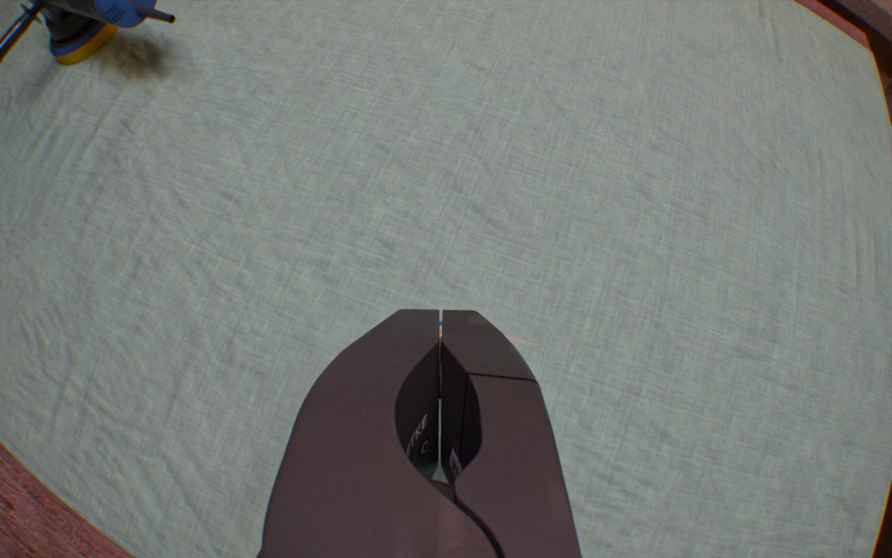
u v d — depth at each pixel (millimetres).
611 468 249
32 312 253
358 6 341
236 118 305
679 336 273
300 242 279
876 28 406
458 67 324
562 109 318
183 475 233
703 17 365
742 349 273
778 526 237
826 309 284
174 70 318
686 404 261
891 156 339
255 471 238
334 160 297
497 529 71
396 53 326
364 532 69
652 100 326
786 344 275
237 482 235
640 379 265
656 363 268
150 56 323
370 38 330
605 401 260
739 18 372
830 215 309
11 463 218
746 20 372
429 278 277
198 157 294
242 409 248
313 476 79
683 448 253
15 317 250
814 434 256
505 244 285
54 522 211
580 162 305
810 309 284
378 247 281
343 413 95
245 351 258
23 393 234
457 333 132
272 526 68
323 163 296
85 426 234
